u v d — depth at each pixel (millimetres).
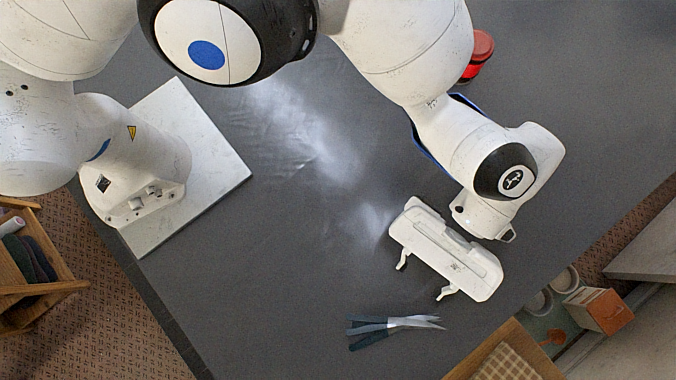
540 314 1485
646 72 789
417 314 703
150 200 721
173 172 689
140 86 792
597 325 1376
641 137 763
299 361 689
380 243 728
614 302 1366
